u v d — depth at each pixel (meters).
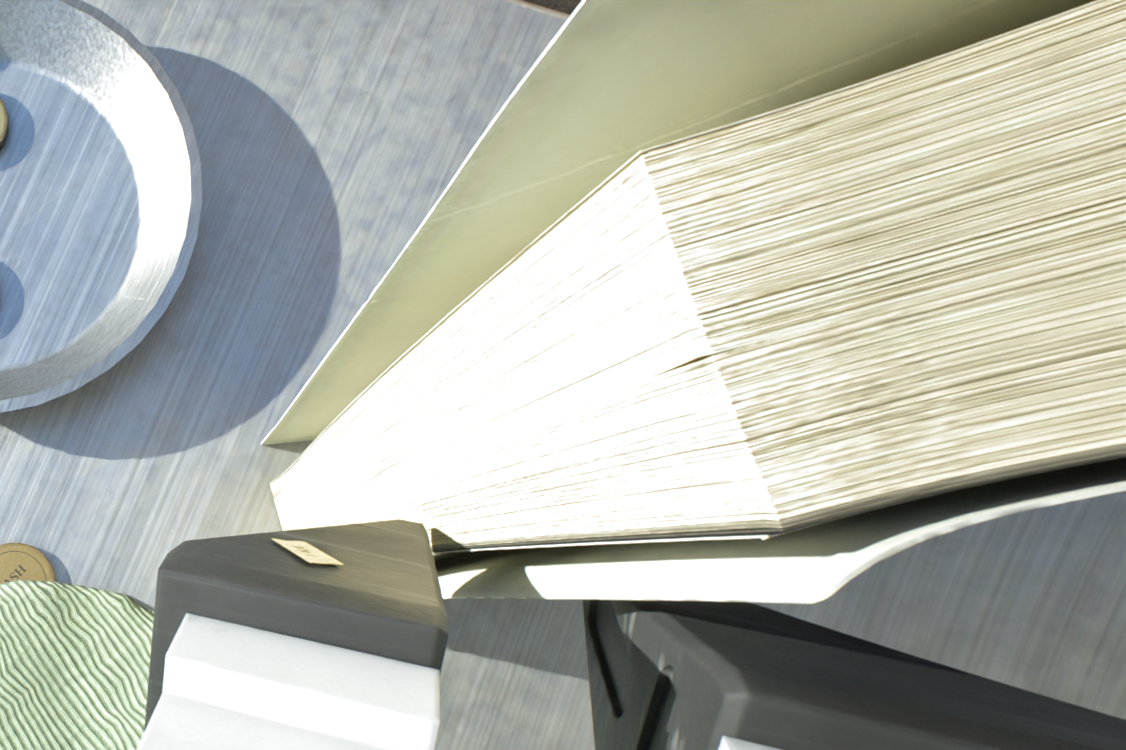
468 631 0.247
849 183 0.079
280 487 0.242
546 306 0.099
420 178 0.267
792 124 0.080
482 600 0.249
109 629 0.248
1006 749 0.075
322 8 0.277
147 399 0.261
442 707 0.245
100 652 0.247
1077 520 0.247
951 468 0.075
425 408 0.136
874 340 0.077
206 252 0.267
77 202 0.268
